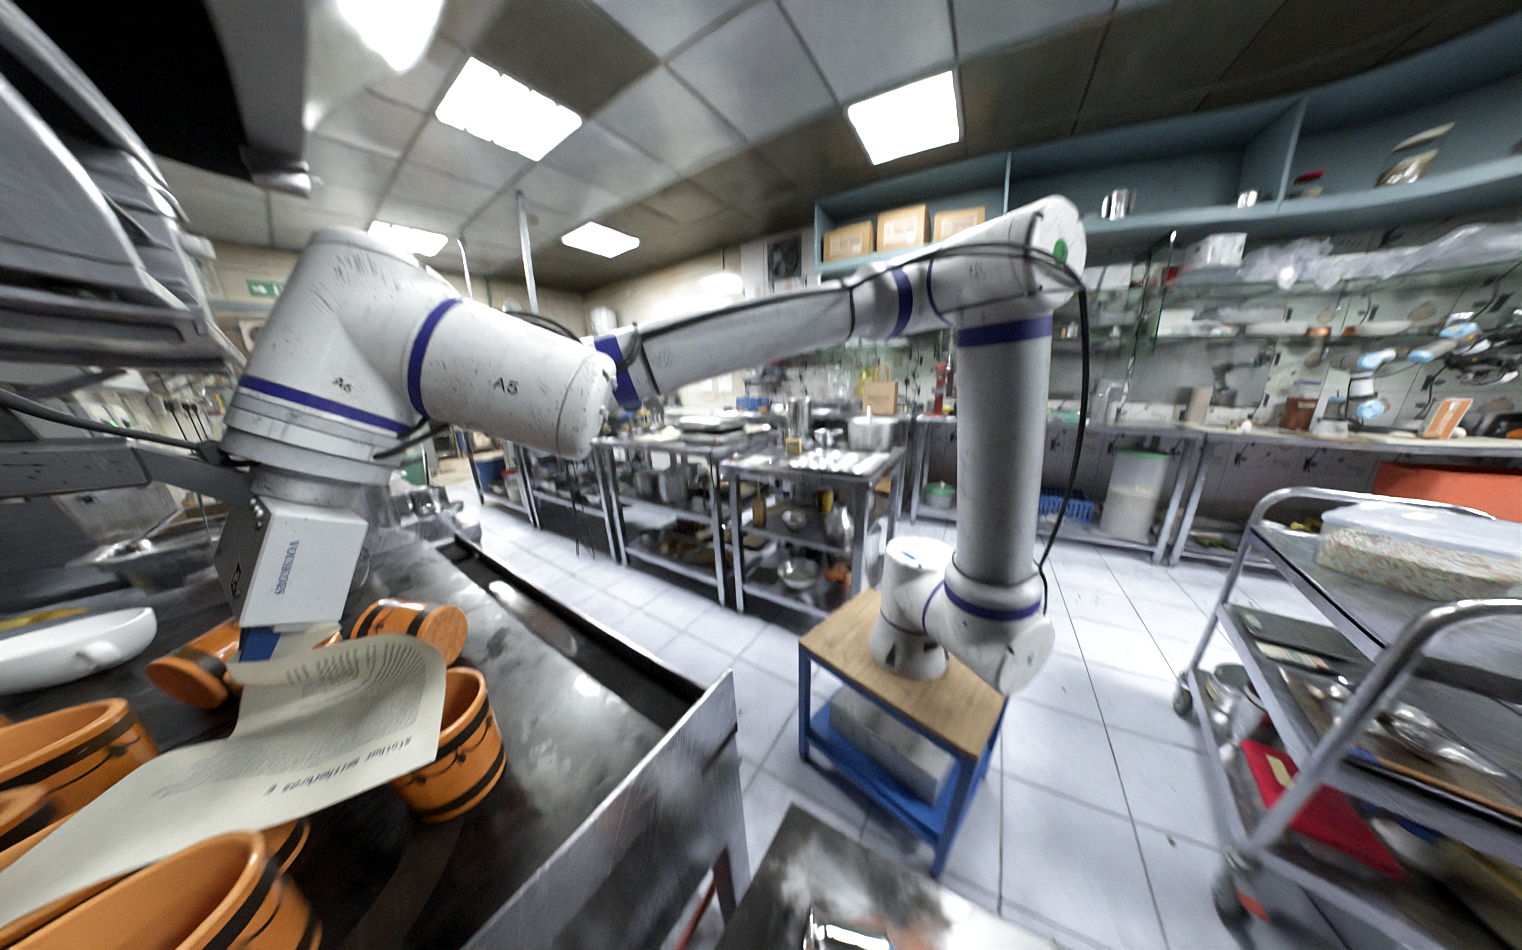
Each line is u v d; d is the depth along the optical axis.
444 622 0.391
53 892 0.136
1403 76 1.247
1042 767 0.950
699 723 0.307
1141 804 0.817
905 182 2.400
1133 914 0.613
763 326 0.426
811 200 2.710
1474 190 1.227
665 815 0.277
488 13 1.061
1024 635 0.525
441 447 6.083
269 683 0.203
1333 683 0.610
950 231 2.364
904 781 0.807
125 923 0.138
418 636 0.356
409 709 0.234
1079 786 0.886
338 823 0.222
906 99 1.633
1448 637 0.443
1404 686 0.617
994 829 0.811
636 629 1.617
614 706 0.351
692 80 1.502
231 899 0.130
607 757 0.298
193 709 0.298
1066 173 2.164
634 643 1.525
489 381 0.230
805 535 1.454
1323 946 0.541
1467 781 0.461
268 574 0.163
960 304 0.439
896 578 0.750
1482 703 0.577
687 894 0.319
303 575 0.178
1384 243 1.513
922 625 0.692
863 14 1.191
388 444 0.227
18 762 0.189
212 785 0.169
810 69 1.466
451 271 3.699
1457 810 0.429
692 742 0.301
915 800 0.777
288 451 0.178
